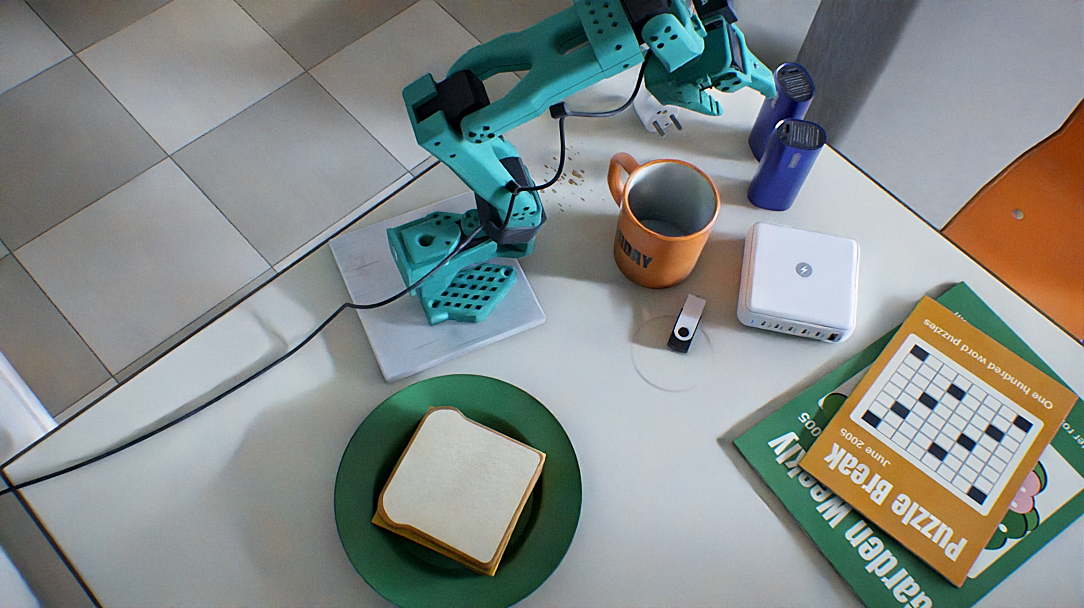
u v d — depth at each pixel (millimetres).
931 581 774
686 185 852
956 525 791
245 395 817
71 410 1569
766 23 2022
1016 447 824
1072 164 1279
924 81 1460
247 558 757
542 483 785
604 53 628
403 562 750
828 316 845
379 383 828
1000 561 784
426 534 739
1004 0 1311
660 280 863
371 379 829
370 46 1940
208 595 744
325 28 1954
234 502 776
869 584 770
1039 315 892
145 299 1664
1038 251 1265
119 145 1802
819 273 865
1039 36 1362
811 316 845
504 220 776
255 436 801
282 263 1709
